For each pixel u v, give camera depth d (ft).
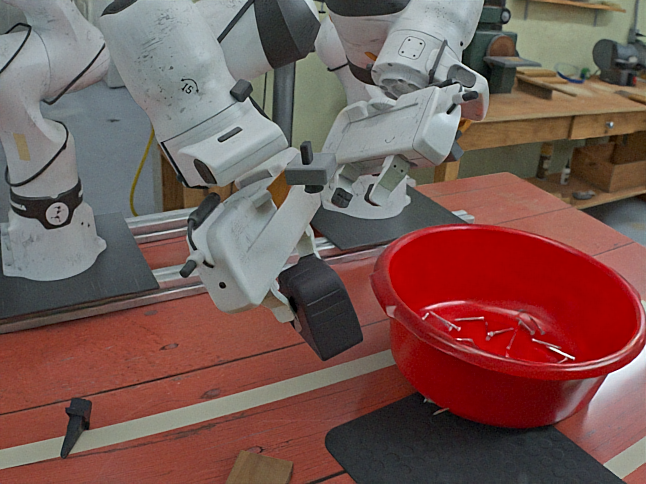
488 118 6.986
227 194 6.945
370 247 3.760
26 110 2.571
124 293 2.955
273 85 7.066
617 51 9.582
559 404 2.308
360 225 3.807
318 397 2.606
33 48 2.524
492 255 3.233
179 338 2.908
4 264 3.036
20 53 2.471
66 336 2.832
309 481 2.174
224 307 1.610
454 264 3.227
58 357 2.684
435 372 2.412
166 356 2.776
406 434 2.408
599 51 9.857
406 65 1.994
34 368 2.593
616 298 2.750
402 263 2.967
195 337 2.926
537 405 2.290
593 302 2.914
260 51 1.792
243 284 1.566
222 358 2.799
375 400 2.608
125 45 1.513
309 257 1.912
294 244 1.858
